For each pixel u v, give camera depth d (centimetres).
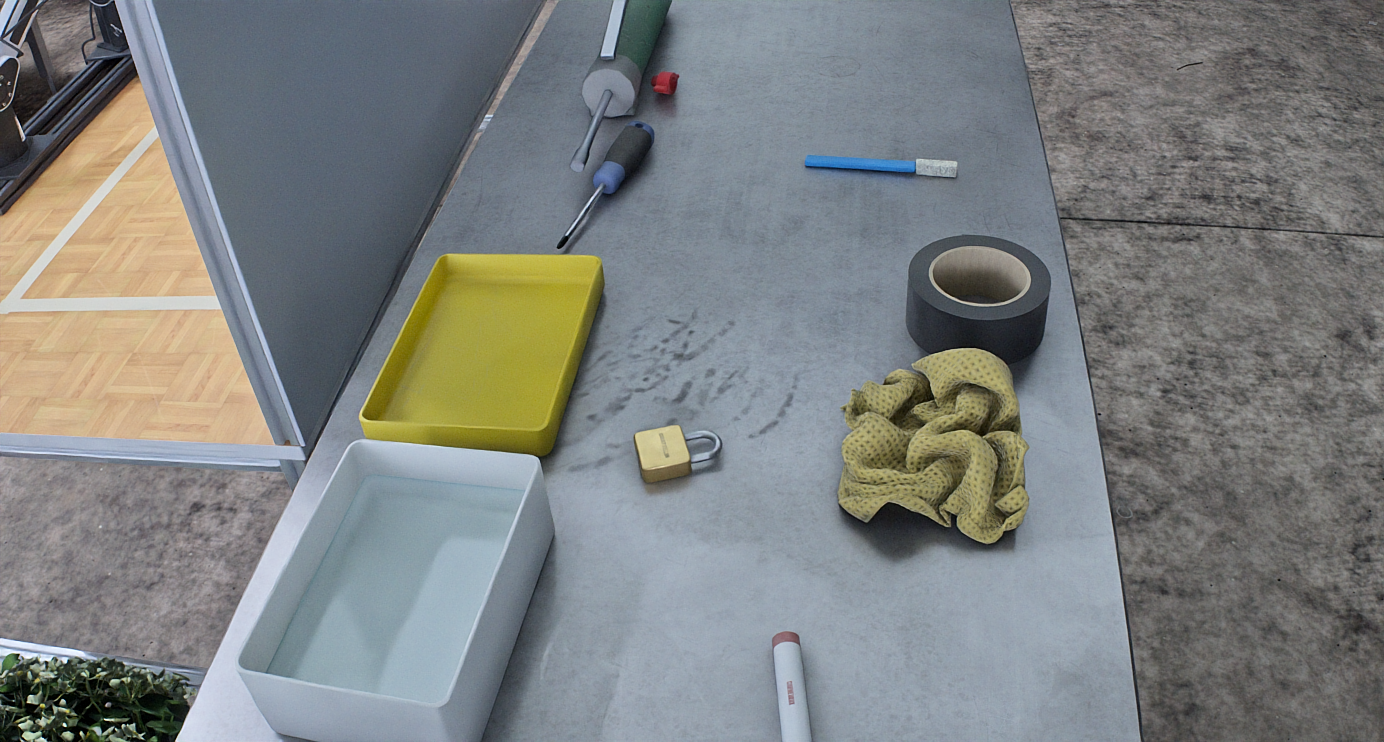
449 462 78.4
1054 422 85.3
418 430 86.0
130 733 112.1
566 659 72.5
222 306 103.6
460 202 114.6
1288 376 214.8
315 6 112.5
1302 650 167.1
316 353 117.1
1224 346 222.9
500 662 70.5
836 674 70.2
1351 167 272.0
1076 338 92.4
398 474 80.3
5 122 160.0
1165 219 257.8
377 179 131.5
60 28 417.2
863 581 75.5
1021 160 113.6
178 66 88.1
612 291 101.4
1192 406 210.7
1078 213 261.4
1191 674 166.6
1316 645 167.5
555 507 82.5
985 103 123.0
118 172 164.3
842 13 143.0
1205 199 263.4
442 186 159.1
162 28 85.2
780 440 86.0
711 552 78.4
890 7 143.8
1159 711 162.4
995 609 72.9
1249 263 243.3
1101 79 311.7
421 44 143.3
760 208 109.7
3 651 157.4
